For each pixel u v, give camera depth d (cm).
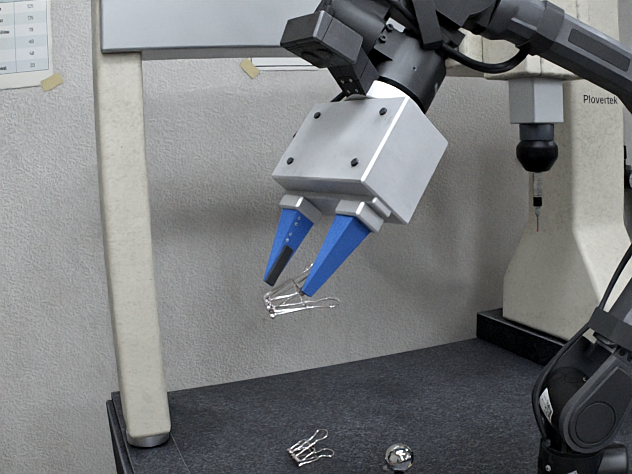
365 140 46.2
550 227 103.8
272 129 115.8
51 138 101.9
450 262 133.3
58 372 107.2
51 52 99.8
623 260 59.8
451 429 86.4
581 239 98.1
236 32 76.2
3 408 104.2
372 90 48.9
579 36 50.9
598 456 56.8
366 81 48.7
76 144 103.6
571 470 56.6
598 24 95.5
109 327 109.7
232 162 113.9
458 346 121.0
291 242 50.4
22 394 105.3
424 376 106.9
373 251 126.4
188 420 93.0
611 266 97.7
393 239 127.7
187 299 114.2
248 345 119.5
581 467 56.4
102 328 109.2
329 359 126.0
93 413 110.4
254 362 120.4
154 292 78.1
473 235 134.6
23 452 106.4
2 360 103.3
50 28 99.1
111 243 75.3
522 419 87.6
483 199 134.4
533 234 108.0
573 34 50.9
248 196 115.8
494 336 120.2
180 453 80.1
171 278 112.7
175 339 114.3
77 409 109.2
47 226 103.6
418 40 50.3
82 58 101.9
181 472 75.0
